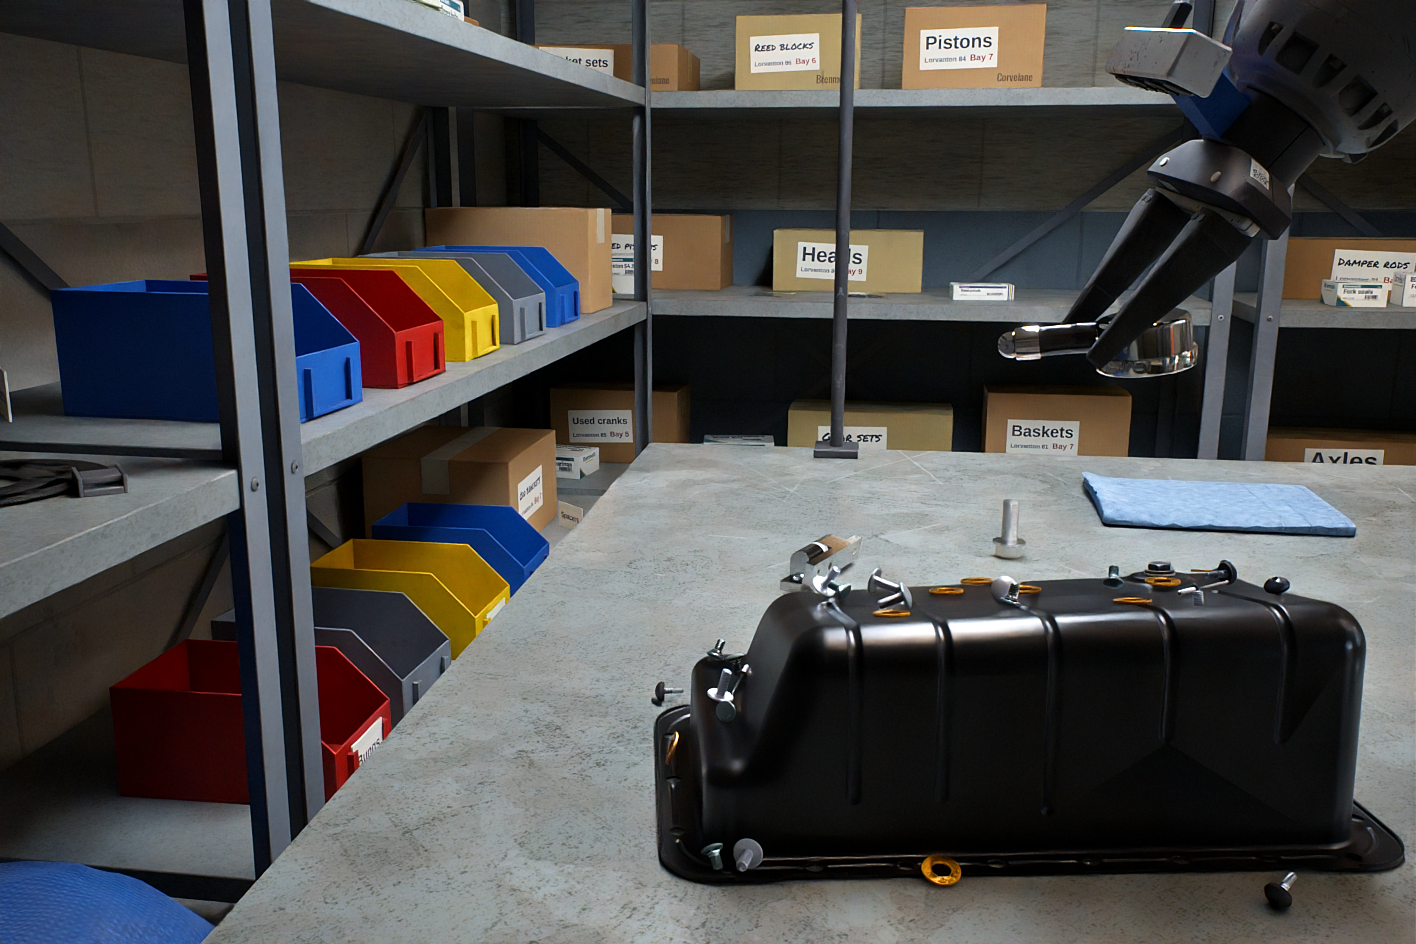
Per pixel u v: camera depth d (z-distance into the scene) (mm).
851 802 680
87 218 1506
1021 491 1526
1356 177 2703
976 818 685
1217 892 658
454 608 1677
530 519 2256
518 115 2751
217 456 1072
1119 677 673
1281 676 680
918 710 670
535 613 1080
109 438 1114
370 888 657
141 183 1607
